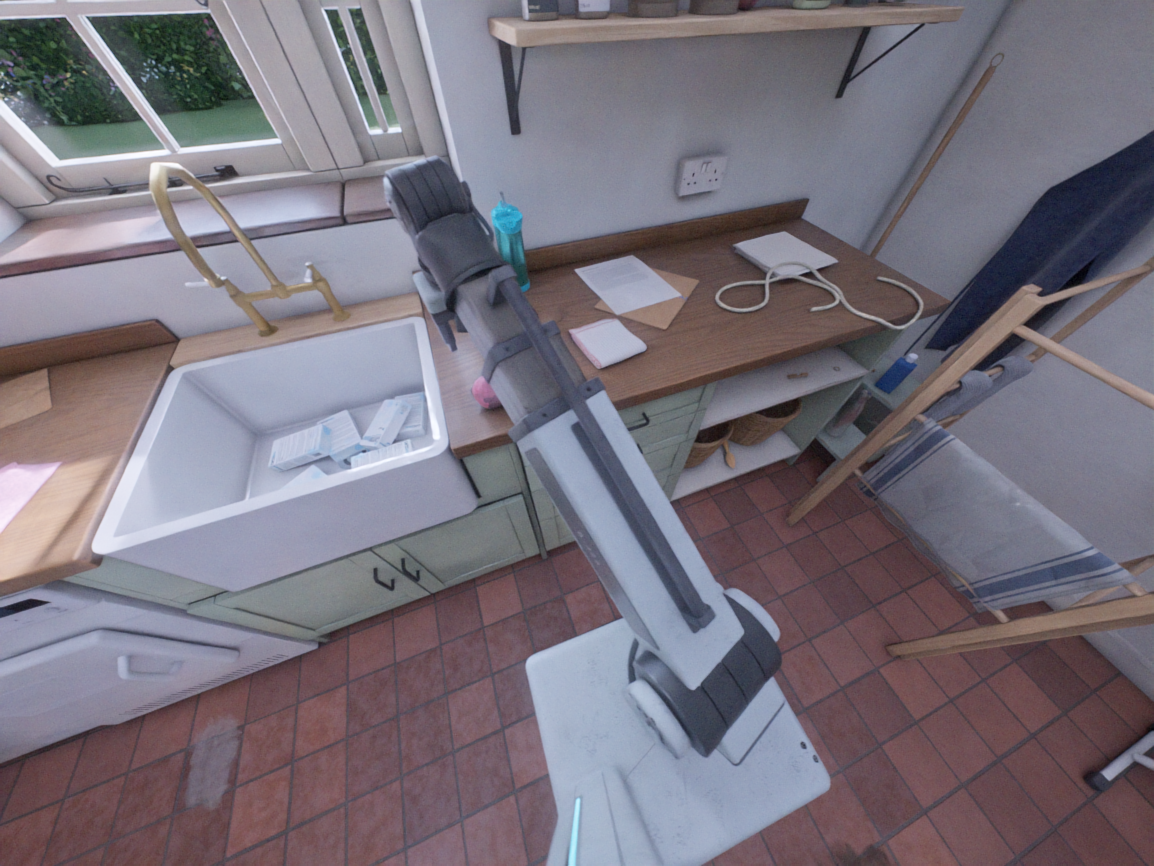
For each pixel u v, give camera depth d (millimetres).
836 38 967
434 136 1008
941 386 903
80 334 844
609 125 928
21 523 622
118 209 887
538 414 339
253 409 1004
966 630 1021
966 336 1380
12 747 1065
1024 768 1104
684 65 891
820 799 1066
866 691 1224
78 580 676
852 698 1212
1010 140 1138
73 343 850
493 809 1057
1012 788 1078
